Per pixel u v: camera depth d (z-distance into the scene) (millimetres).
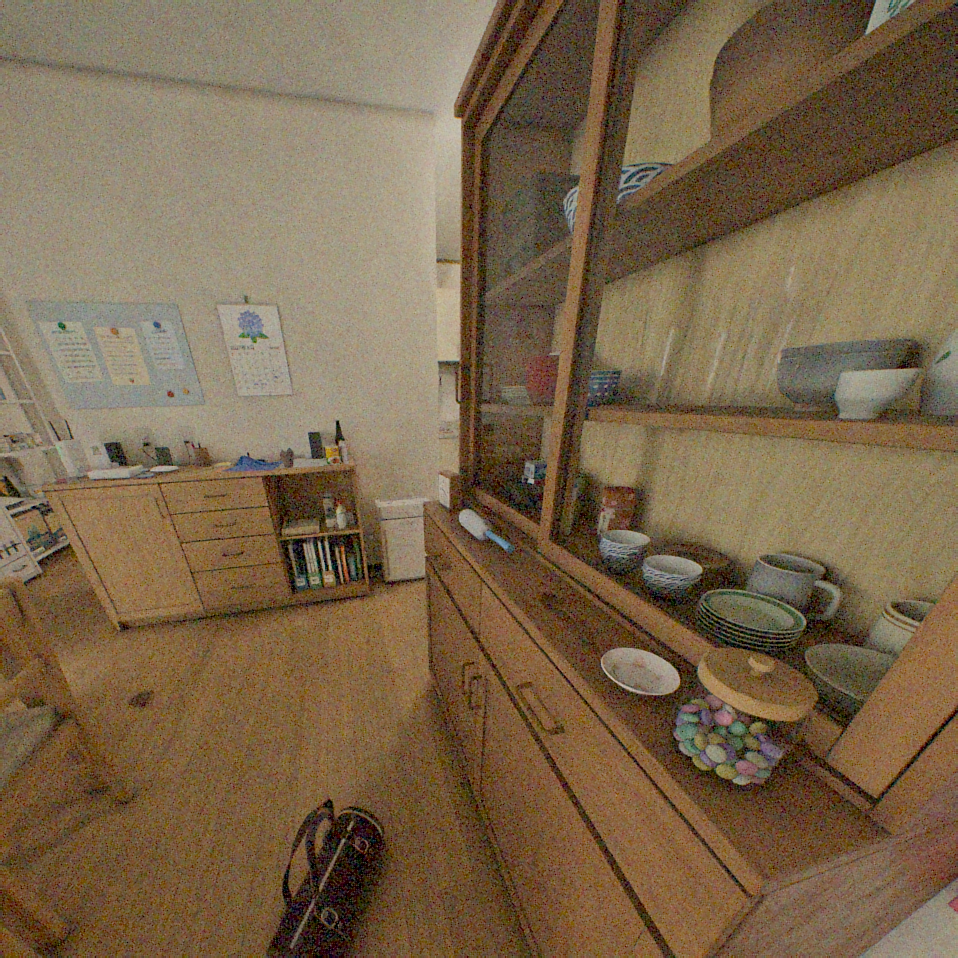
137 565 2173
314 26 1460
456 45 1557
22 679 963
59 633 2327
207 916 1026
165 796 1342
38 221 1778
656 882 419
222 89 1733
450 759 1446
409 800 1304
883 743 326
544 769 668
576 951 656
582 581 726
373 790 1341
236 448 2403
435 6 1399
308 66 1635
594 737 500
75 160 1723
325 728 1599
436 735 1550
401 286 2229
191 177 1832
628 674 509
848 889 378
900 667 309
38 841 1215
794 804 352
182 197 1855
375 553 2962
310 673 1922
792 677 344
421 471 2756
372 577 2926
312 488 2618
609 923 538
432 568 1397
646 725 439
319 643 2156
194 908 1043
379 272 2174
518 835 871
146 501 2037
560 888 685
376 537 2904
